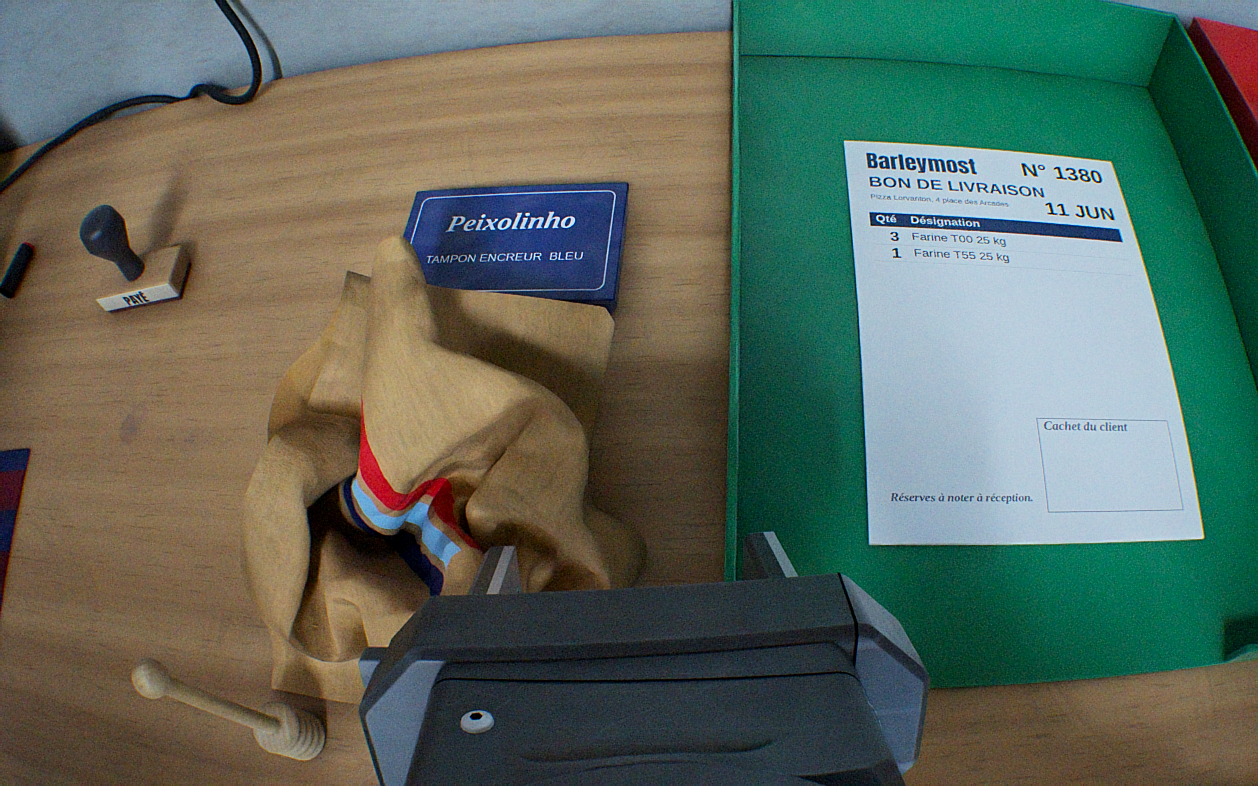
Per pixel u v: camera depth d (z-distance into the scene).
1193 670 0.290
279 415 0.312
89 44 0.441
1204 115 0.371
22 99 0.471
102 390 0.387
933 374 0.353
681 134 0.433
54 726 0.302
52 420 0.381
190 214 0.440
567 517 0.283
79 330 0.408
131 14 0.427
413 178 0.433
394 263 0.287
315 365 0.322
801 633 0.165
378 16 0.460
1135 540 0.313
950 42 0.433
